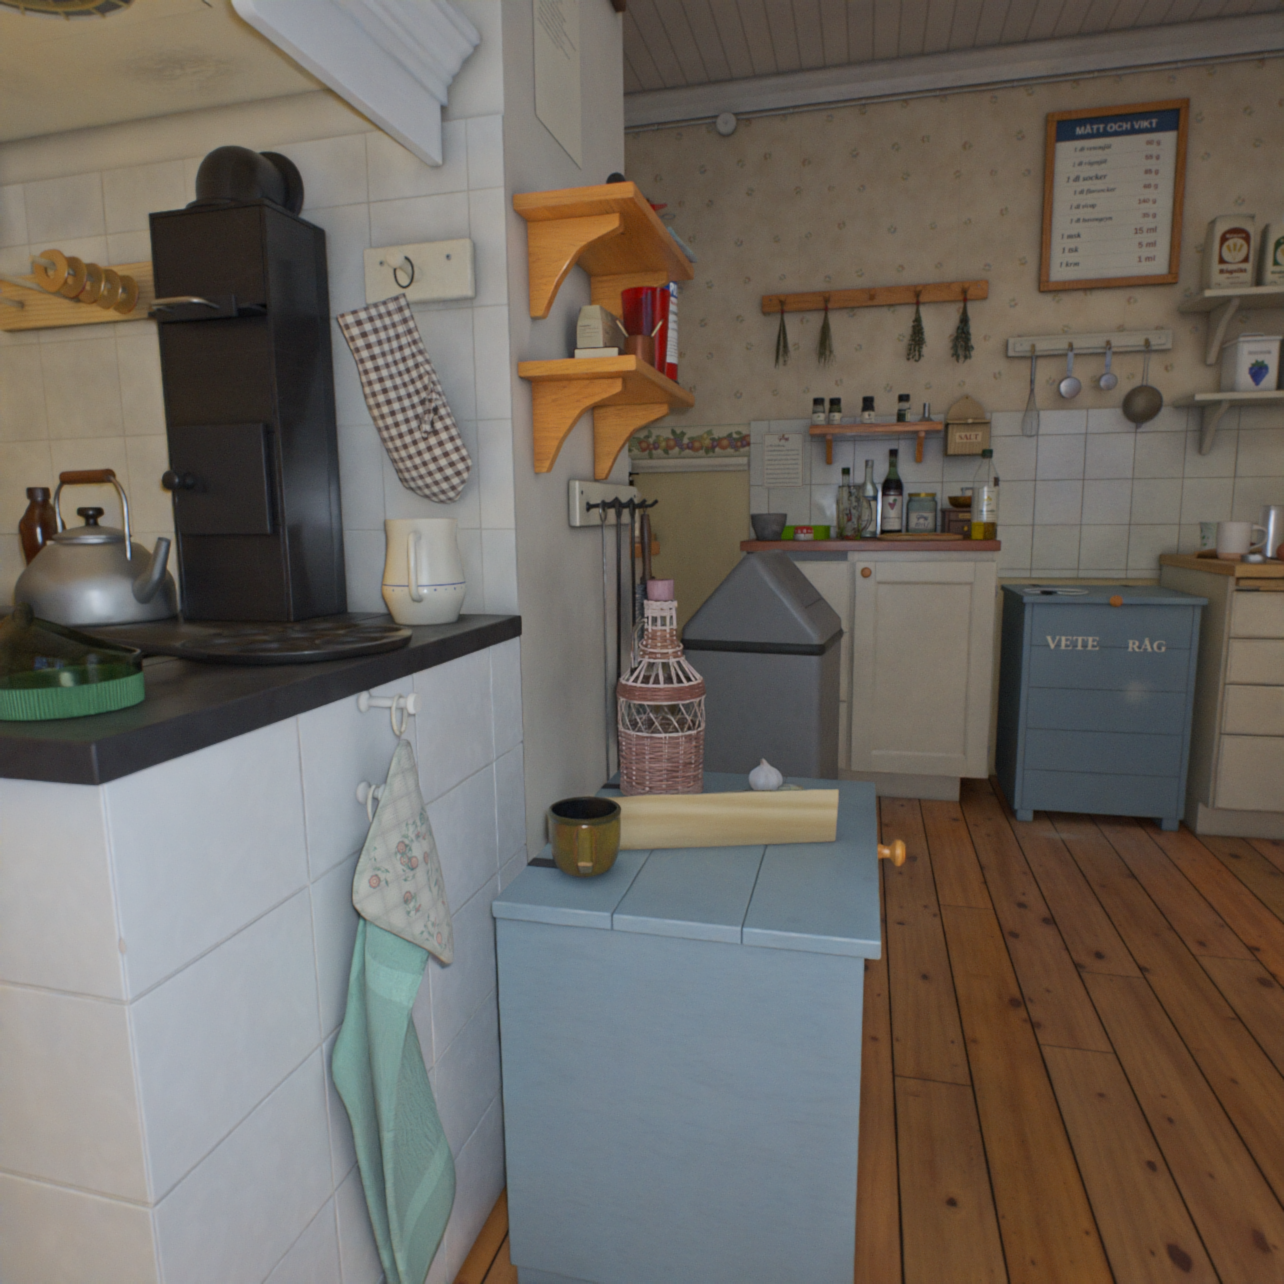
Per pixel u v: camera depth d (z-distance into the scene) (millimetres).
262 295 1097
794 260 3033
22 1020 604
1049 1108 1367
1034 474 2935
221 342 1121
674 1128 961
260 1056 707
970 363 2941
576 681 1476
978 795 2893
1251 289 2521
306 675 759
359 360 1107
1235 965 1787
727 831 1114
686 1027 939
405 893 789
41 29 1018
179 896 618
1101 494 2893
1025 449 2931
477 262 1156
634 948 941
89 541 1160
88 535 1157
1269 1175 1217
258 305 1106
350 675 807
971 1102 1384
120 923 569
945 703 2742
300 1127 760
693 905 949
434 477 1165
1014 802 2644
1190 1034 1553
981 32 2654
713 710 2247
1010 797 2716
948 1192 1200
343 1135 826
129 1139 595
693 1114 952
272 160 1196
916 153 2887
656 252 1361
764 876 1023
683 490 3250
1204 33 2603
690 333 3159
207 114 1231
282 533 1140
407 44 1036
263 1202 713
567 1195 1009
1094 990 1703
